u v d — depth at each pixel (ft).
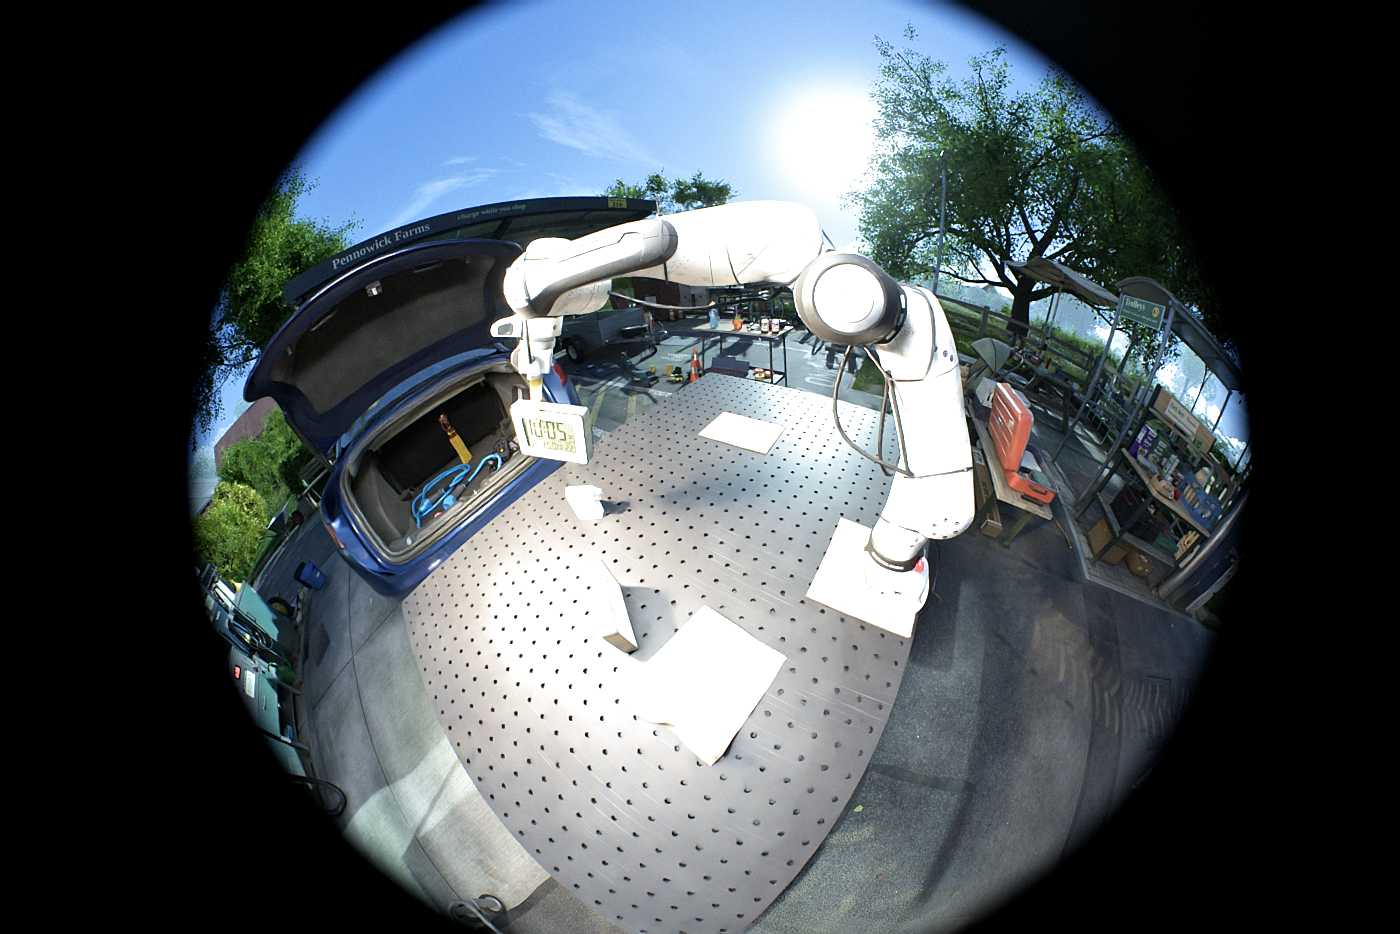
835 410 1.219
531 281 0.831
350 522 1.847
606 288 1.212
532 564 2.236
